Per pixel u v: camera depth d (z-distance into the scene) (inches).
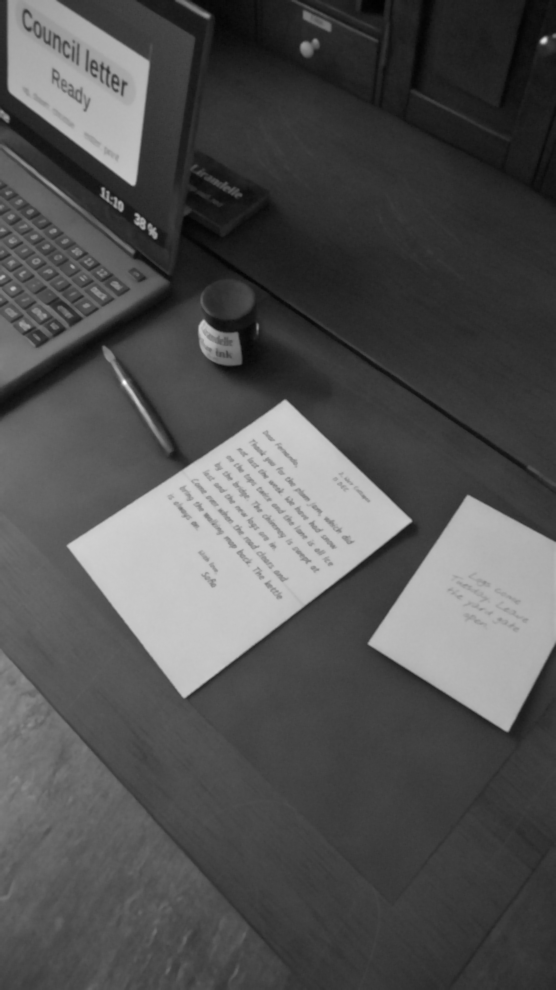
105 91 26.36
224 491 24.12
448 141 32.99
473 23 29.06
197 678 21.05
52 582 22.64
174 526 23.50
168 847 47.19
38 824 47.90
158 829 47.72
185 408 25.88
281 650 21.51
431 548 23.12
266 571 22.70
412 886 18.48
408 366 26.79
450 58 30.63
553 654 21.40
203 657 21.36
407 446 25.03
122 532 23.40
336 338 27.64
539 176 31.00
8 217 29.95
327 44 34.25
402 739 20.23
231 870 18.68
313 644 21.59
